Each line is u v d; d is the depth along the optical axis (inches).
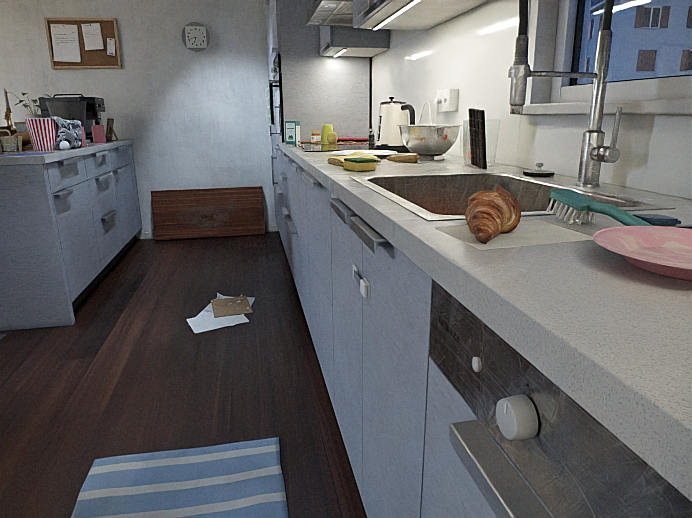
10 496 54.14
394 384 33.34
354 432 49.75
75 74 155.11
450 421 23.65
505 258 21.04
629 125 41.38
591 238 24.32
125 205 151.39
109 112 160.51
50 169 94.71
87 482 56.03
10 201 91.63
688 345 12.85
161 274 133.92
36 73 152.62
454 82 75.70
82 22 150.93
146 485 55.90
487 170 55.54
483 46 65.71
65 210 101.36
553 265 19.99
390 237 29.79
